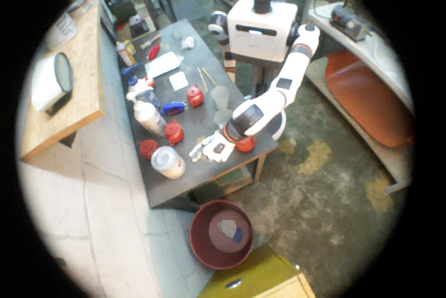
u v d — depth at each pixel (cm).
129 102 108.2
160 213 86.8
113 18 175.5
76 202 40.3
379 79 159.9
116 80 111.8
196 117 94.9
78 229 36.9
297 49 66.7
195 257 102.3
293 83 59.3
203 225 127.6
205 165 82.1
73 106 30.8
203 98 95.7
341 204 140.1
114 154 70.2
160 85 110.2
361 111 151.7
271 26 70.3
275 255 85.1
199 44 122.6
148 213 74.9
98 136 64.2
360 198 139.0
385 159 133.1
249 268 84.8
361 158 153.4
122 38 149.9
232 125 43.5
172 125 84.7
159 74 112.6
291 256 130.2
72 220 36.4
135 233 58.6
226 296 58.9
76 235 35.4
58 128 29.0
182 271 76.9
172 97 104.0
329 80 162.9
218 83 103.2
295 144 170.3
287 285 48.0
